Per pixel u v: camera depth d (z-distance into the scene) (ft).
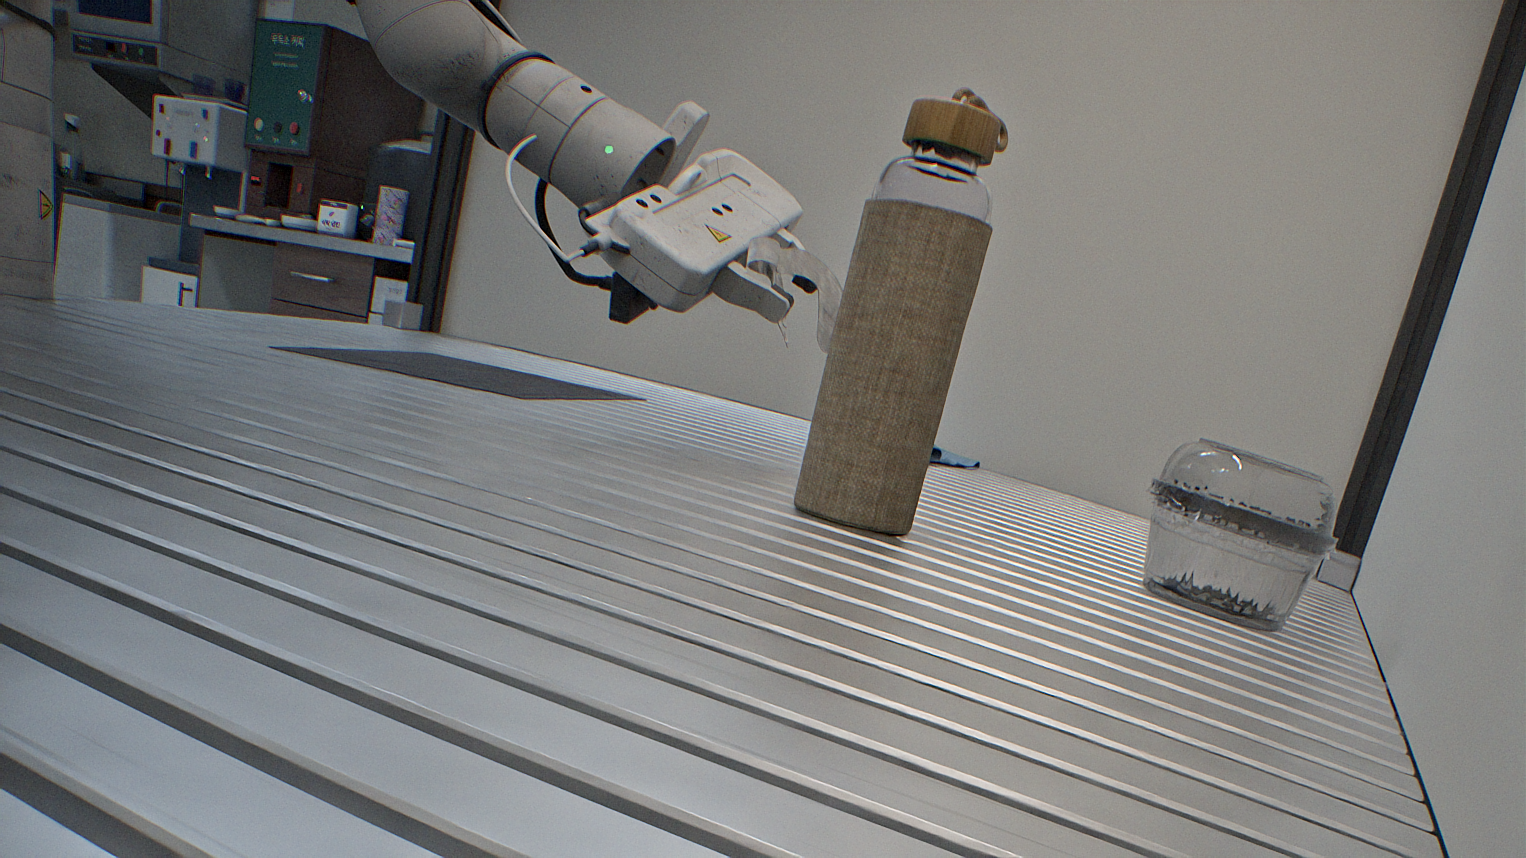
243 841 0.520
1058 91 3.651
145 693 0.649
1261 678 1.666
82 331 2.276
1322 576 3.708
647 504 1.666
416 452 1.665
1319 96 3.409
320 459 1.436
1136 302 3.830
